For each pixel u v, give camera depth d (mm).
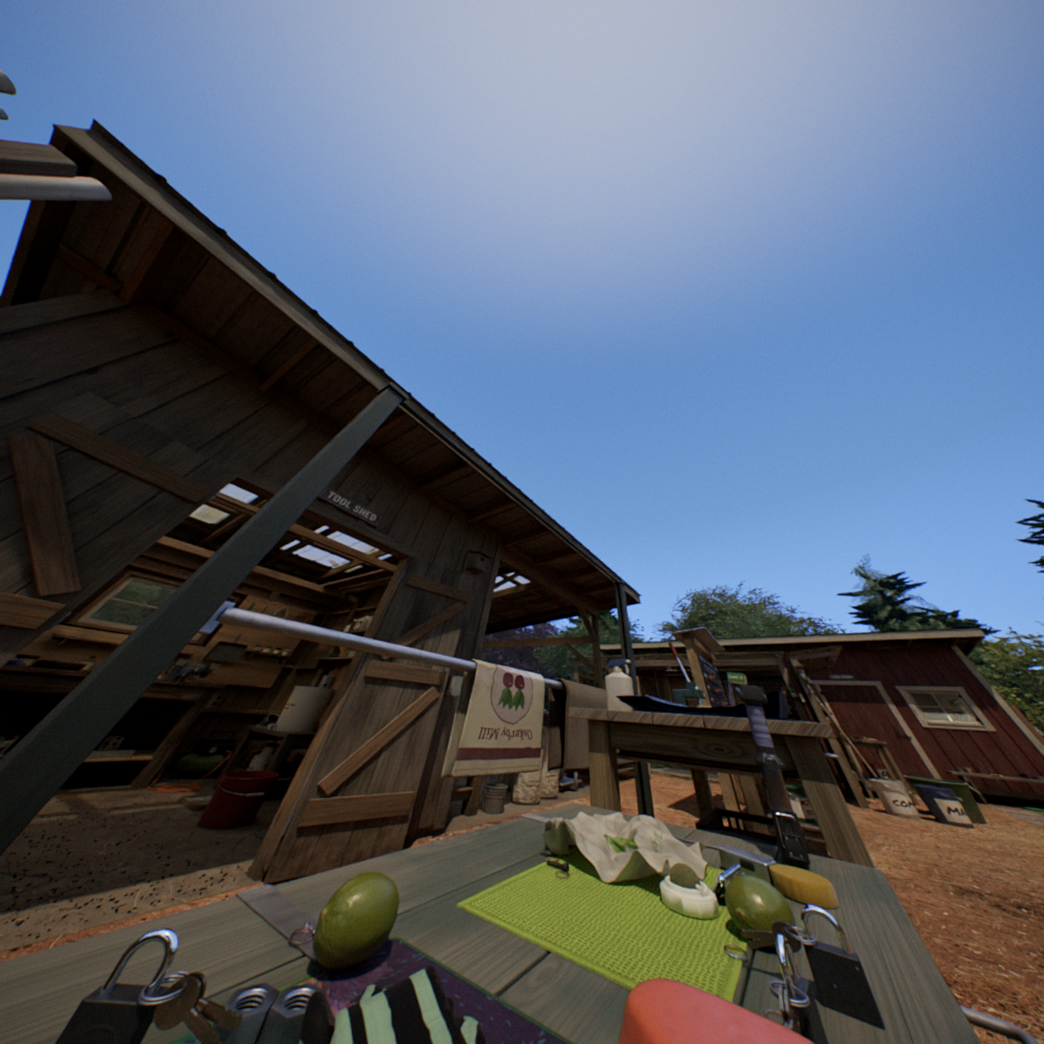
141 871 1343
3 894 1135
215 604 626
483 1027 228
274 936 301
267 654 3744
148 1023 188
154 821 1846
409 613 2285
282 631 715
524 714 1232
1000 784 5120
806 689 4820
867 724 6226
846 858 680
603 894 416
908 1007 278
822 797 749
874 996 287
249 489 1868
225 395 1880
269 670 3793
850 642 7187
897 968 326
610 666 1399
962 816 3330
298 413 2235
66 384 1385
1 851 390
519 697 1246
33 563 1102
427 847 519
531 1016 242
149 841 1605
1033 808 4677
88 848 1492
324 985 251
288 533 3640
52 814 1829
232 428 1849
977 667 14450
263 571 3564
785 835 570
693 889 401
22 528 1172
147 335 1664
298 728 2625
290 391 2250
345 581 3806
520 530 3781
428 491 3031
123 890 1210
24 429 1151
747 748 878
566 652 17771
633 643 9031
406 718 1927
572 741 1390
